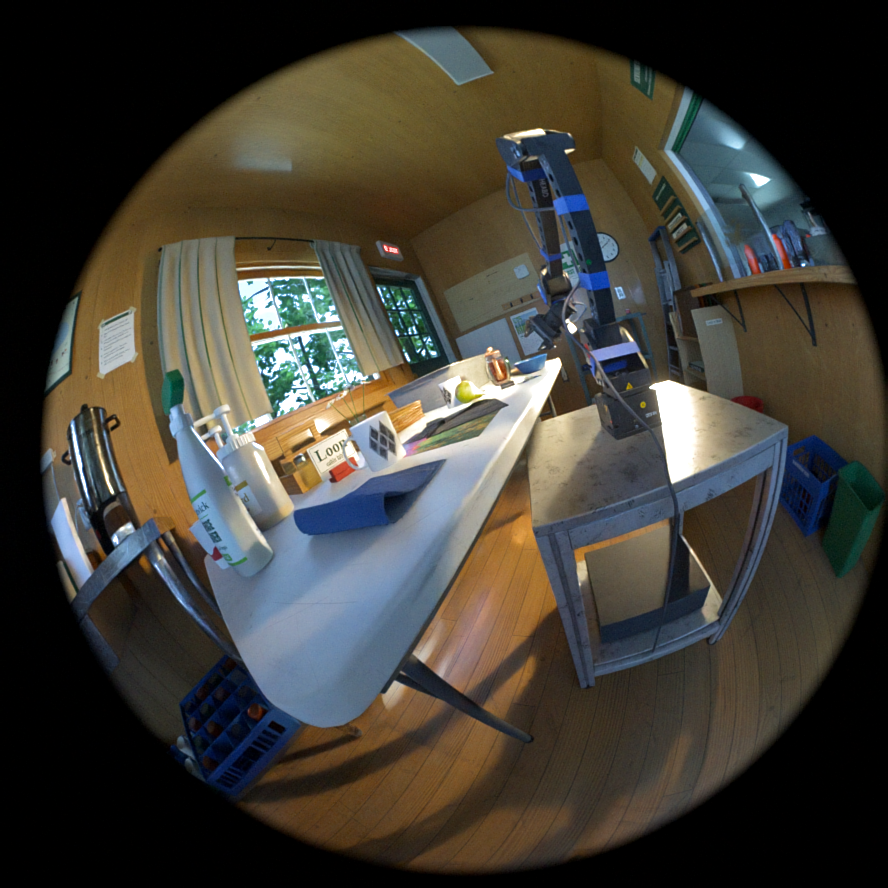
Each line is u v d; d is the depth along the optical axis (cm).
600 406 44.0
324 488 55.4
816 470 38.6
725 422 28.0
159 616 32.8
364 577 18.2
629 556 60.5
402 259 212.8
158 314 42.2
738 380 105.9
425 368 233.3
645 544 61.0
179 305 51.0
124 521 19.5
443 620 94.6
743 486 75.7
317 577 20.2
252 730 21.4
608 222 159.3
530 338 244.3
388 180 123.6
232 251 70.5
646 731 26.1
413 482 31.6
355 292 148.1
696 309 103.6
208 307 65.7
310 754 34.6
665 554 54.0
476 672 66.9
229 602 19.2
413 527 23.3
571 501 31.3
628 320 198.0
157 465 50.5
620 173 114.3
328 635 12.8
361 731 47.7
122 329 27.9
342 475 56.4
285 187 79.9
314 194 103.0
